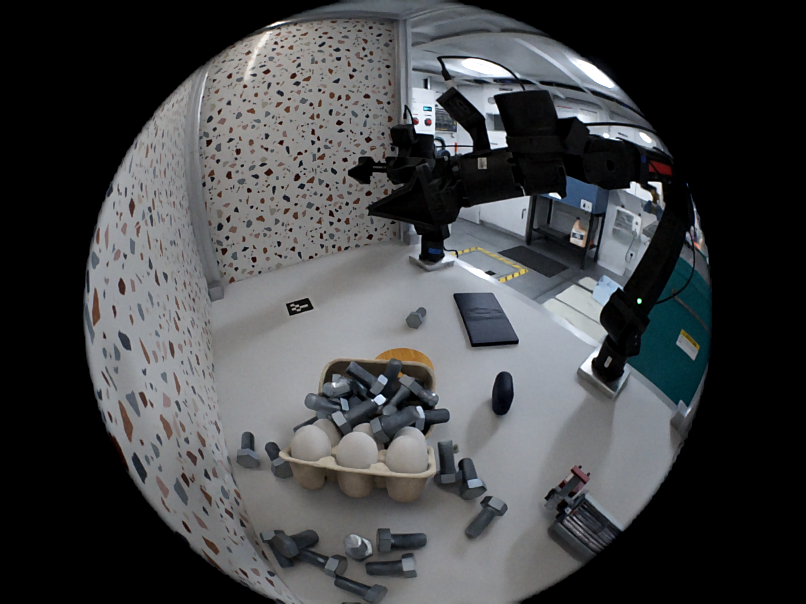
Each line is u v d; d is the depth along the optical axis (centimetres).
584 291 229.4
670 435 27.9
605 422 35.6
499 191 26.6
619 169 22.1
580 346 51.3
